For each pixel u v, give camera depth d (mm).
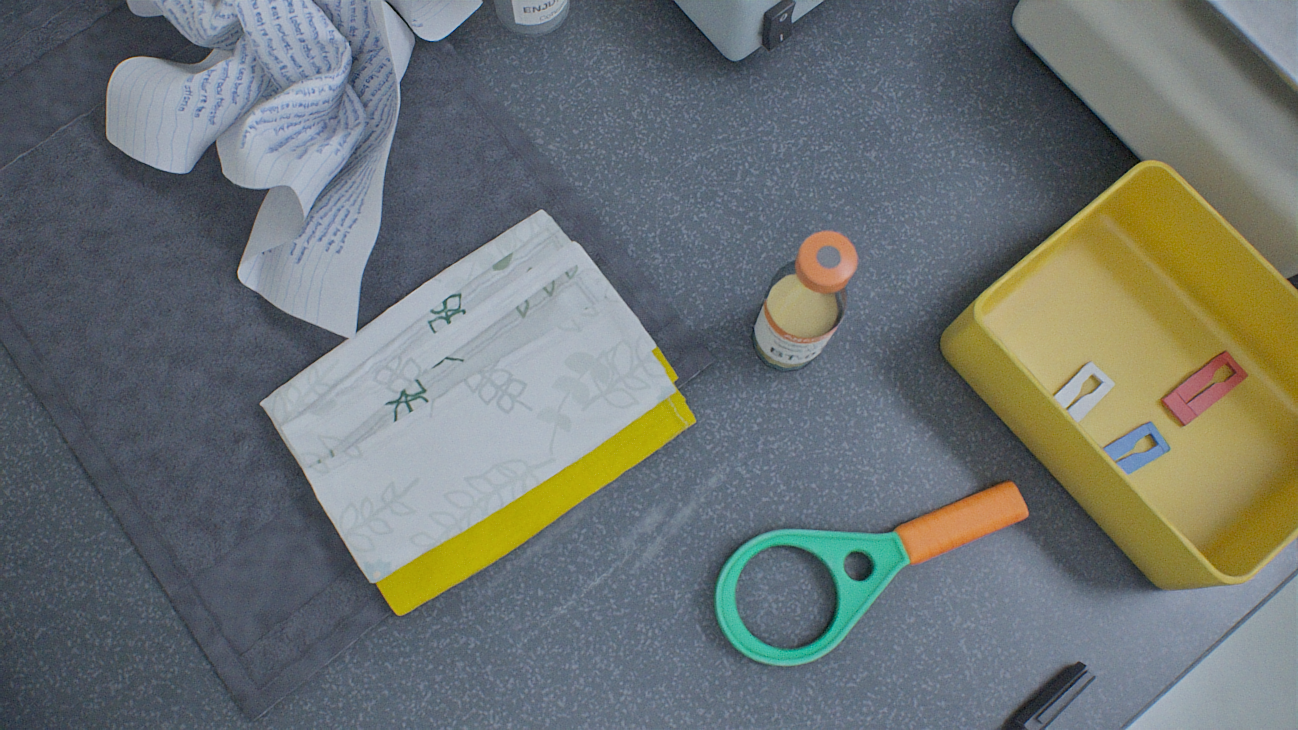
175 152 531
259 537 511
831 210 555
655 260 549
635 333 518
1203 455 520
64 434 524
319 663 497
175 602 504
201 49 575
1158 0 505
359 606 502
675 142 565
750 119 568
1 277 544
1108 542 513
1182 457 520
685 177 560
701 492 520
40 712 496
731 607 496
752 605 507
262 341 535
